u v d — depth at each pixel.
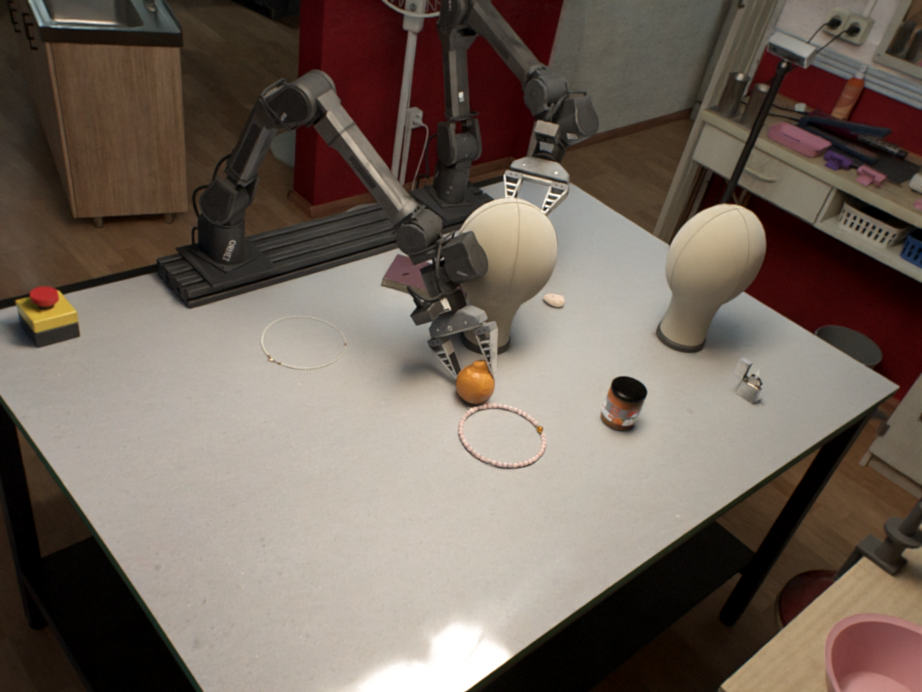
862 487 2.841
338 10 3.079
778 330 1.908
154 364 1.494
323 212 3.547
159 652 1.749
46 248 3.071
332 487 1.349
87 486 1.277
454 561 1.280
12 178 3.359
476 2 1.743
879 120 2.908
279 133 4.032
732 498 1.483
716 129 2.898
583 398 1.620
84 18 3.038
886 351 3.131
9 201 3.244
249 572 1.208
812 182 2.721
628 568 1.327
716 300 1.681
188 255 1.671
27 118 3.713
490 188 2.192
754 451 1.586
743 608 2.278
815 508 2.729
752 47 3.213
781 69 1.735
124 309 1.591
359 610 1.191
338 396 1.510
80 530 2.217
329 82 1.429
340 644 1.148
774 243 3.304
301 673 1.109
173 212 3.239
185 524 1.252
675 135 4.794
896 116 2.869
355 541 1.278
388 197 1.439
